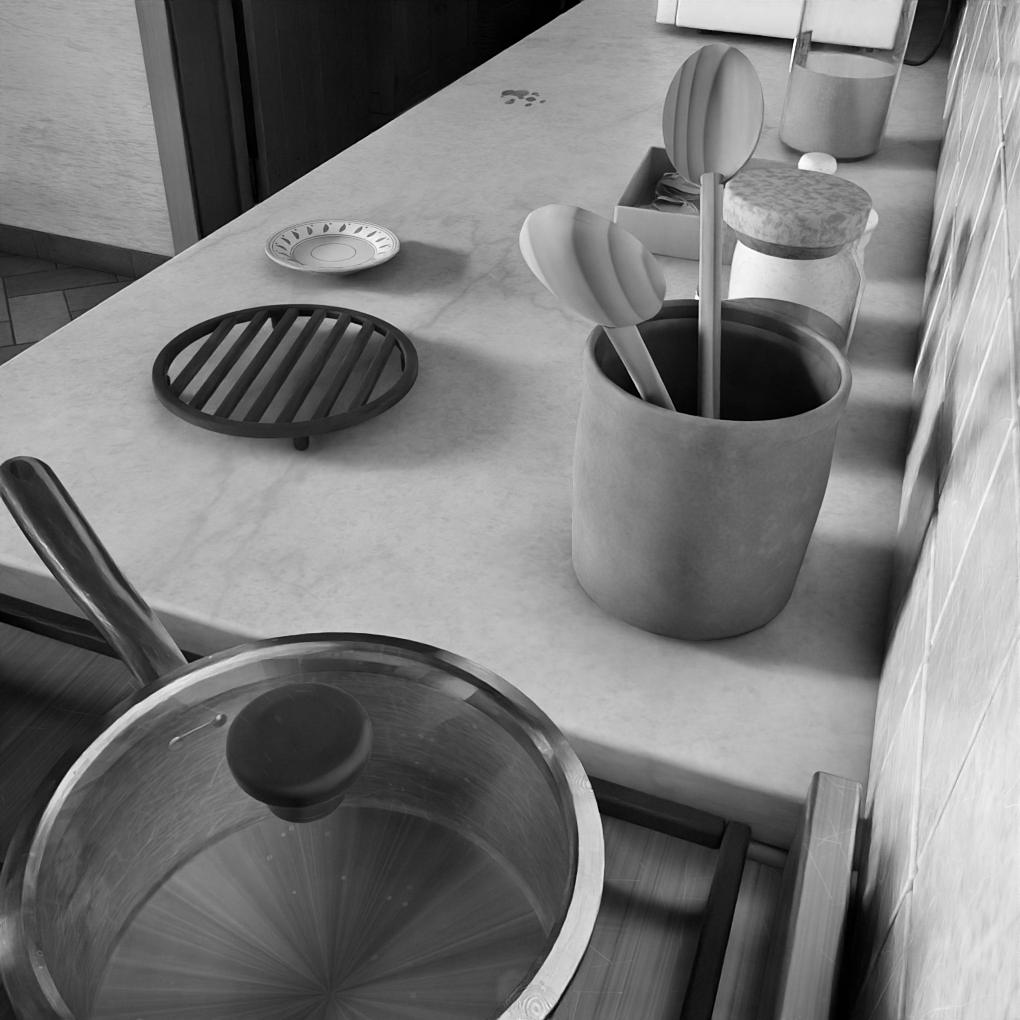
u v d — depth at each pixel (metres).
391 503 0.628
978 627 0.306
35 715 0.541
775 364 0.551
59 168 2.863
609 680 0.515
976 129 0.754
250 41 2.750
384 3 3.835
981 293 0.489
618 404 0.475
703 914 0.461
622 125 1.251
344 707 0.303
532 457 0.672
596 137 1.210
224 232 0.952
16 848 0.315
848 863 0.403
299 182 1.062
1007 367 0.367
